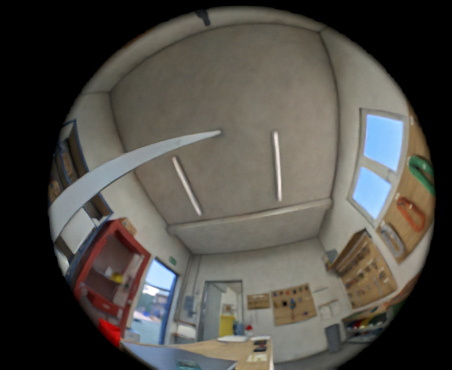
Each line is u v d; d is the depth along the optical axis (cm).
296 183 202.7
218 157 175.2
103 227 90.5
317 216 253.5
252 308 189.5
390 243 66.0
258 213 234.7
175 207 230.4
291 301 179.8
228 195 215.6
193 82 107.7
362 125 94.1
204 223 243.0
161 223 239.1
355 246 144.5
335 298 152.8
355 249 142.2
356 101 80.3
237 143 163.6
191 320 173.6
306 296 180.4
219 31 54.9
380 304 47.5
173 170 183.7
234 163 181.5
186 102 124.2
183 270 269.8
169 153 166.2
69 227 5.2
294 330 129.7
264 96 124.1
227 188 207.2
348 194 164.2
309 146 163.4
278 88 116.0
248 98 126.3
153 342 99.2
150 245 190.4
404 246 44.5
